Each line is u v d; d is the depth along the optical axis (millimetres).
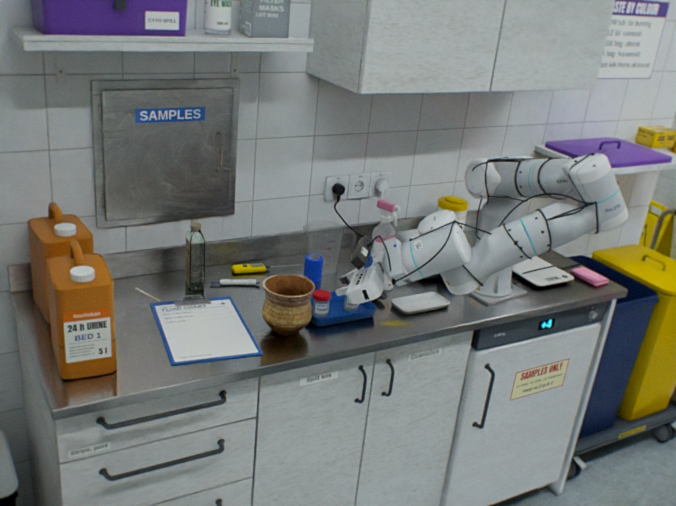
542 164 1935
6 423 2227
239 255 2369
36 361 1758
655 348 2912
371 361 2056
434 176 2651
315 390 1997
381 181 2509
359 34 1956
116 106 1982
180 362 1804
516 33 2161
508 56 2181
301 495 2138
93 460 1742
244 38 1855
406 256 1785
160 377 1743
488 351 2270
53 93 1916
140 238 2198
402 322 2099
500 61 2174
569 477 2898
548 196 1950
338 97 2331
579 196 1814
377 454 2227
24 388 2155
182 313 2028
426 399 2234
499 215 2194
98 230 2125
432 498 2453
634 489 2895
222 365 1814
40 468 2059
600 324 2508
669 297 2801
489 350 2273
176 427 1821
